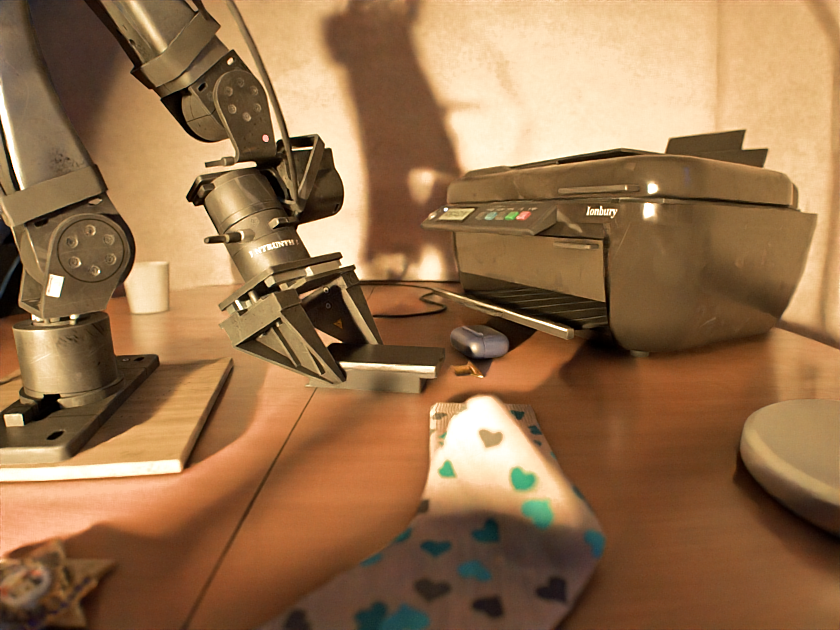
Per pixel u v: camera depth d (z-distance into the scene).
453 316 0.669
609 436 0.304
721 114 1.014
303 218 0.447
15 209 0.251
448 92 1.008
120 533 0.200
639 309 0.447
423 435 0.306
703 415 0.333
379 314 0.680
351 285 0.441
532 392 0.381
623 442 0.295
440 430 0.297
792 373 0.420
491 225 0.559
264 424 0.320
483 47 0.990
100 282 0.297
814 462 0.218
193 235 1.052
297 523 0.215
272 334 0.392
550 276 0.535
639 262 0.430
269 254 0.388
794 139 0.796
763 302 0.502
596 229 0.457
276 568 0.185
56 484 0.234
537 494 0.189
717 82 1.018
